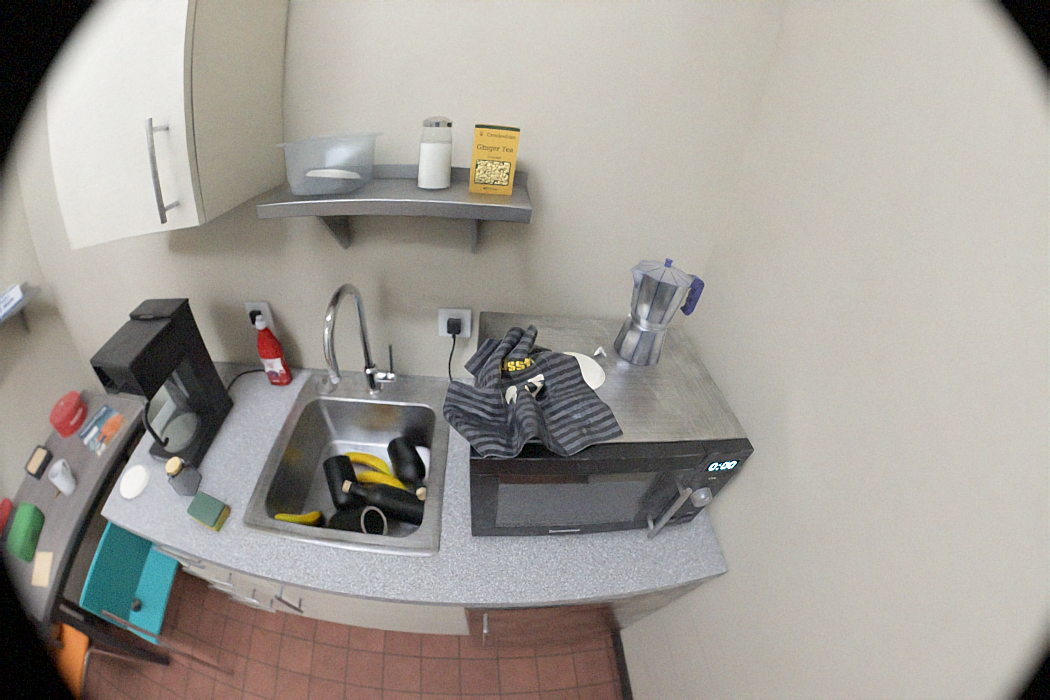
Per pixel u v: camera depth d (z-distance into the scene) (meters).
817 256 0.501
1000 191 0.155
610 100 0.589
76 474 0.457
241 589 0.725
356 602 0.687
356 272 0.765
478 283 0.831
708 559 0.662
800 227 0.536
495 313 0.759
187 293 0.690
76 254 0.457
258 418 0.737
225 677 0.652
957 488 0.228
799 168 0.515
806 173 0.500
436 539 0.621
